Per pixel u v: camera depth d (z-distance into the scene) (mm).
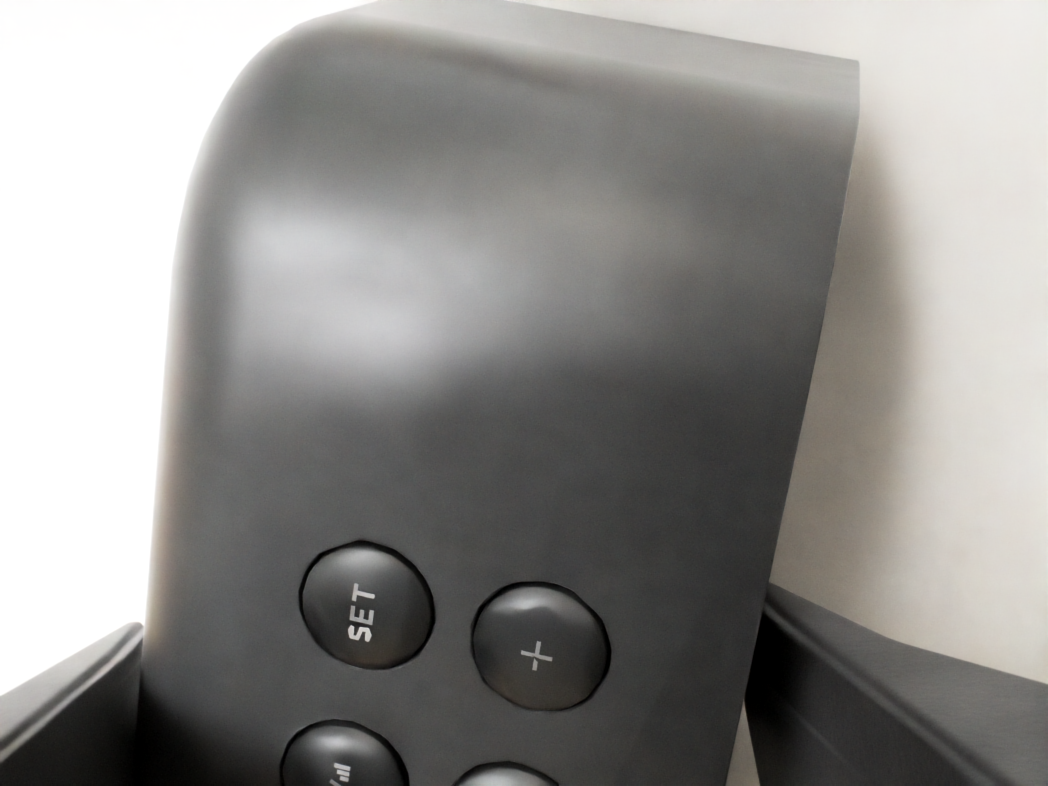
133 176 185
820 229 107
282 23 176
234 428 115
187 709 123
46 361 194
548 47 122
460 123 112
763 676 135
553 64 118
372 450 113
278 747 122
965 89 162
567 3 168
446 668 117
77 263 189
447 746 119
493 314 109
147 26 179
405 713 119
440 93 114
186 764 125
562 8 169
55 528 200
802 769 123
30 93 184
